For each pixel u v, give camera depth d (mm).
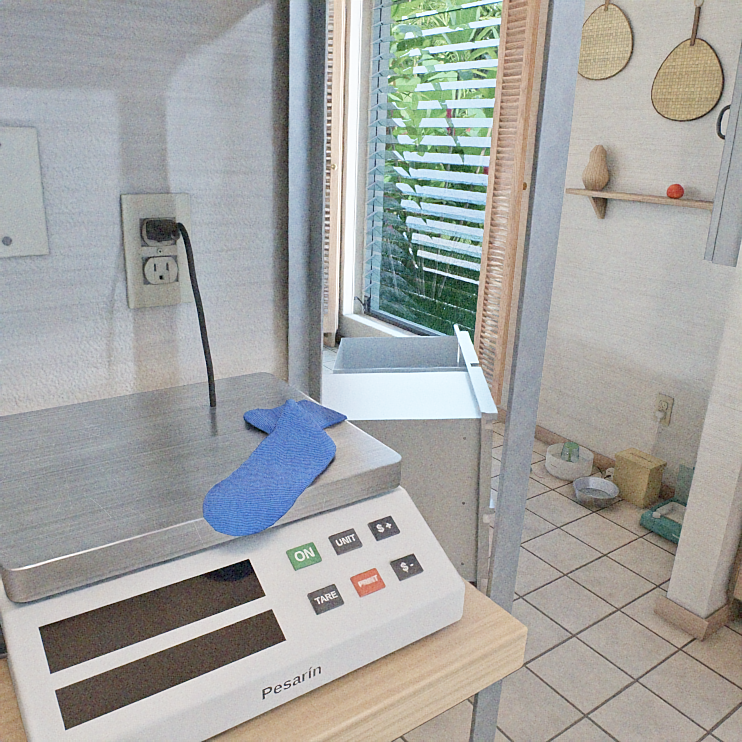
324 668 440
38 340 645
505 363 3239
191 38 648
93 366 684
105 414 595
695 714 1594
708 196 2301
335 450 535
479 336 3165
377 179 4116
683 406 2503
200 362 752
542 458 2926
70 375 673
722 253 1696
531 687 1665
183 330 730
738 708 1616
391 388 2087
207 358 614
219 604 432
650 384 2605
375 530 510
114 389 703
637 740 1518
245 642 420
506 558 554
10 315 625
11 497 453
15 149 583
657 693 1656
